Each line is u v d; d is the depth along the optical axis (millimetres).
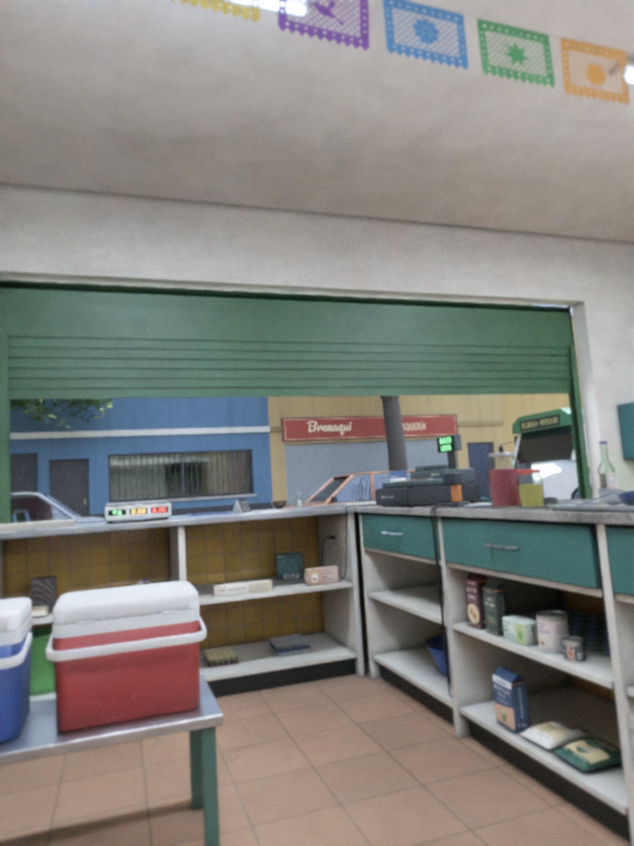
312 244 4292
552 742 2004
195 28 2550
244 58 2744
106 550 3506
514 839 1729
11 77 2774
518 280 4825
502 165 3825
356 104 3124
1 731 1613
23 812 2052
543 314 5076
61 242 3750
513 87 3065
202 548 3679
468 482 2978
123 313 3983
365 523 3287
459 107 3202
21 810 2066
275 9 2432
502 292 4761
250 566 3757
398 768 2203
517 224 4734
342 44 2694
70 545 3450
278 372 4309
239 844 1787
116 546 3526
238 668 3171
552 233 4953
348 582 3387
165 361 4057
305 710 2838
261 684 3171
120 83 2858
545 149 3668
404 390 4631
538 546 1938
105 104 3003
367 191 4055
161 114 3108
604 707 2346
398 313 4638
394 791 2040
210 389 4157
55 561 3415
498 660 2524
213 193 3955
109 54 2668
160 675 1754
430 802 1956
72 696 1676
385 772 2179
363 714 2744
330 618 3723
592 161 3843
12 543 3358
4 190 3683
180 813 1983
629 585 1596
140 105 3027
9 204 3682
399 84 2988
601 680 1713
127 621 1740
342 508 3352
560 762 1921
